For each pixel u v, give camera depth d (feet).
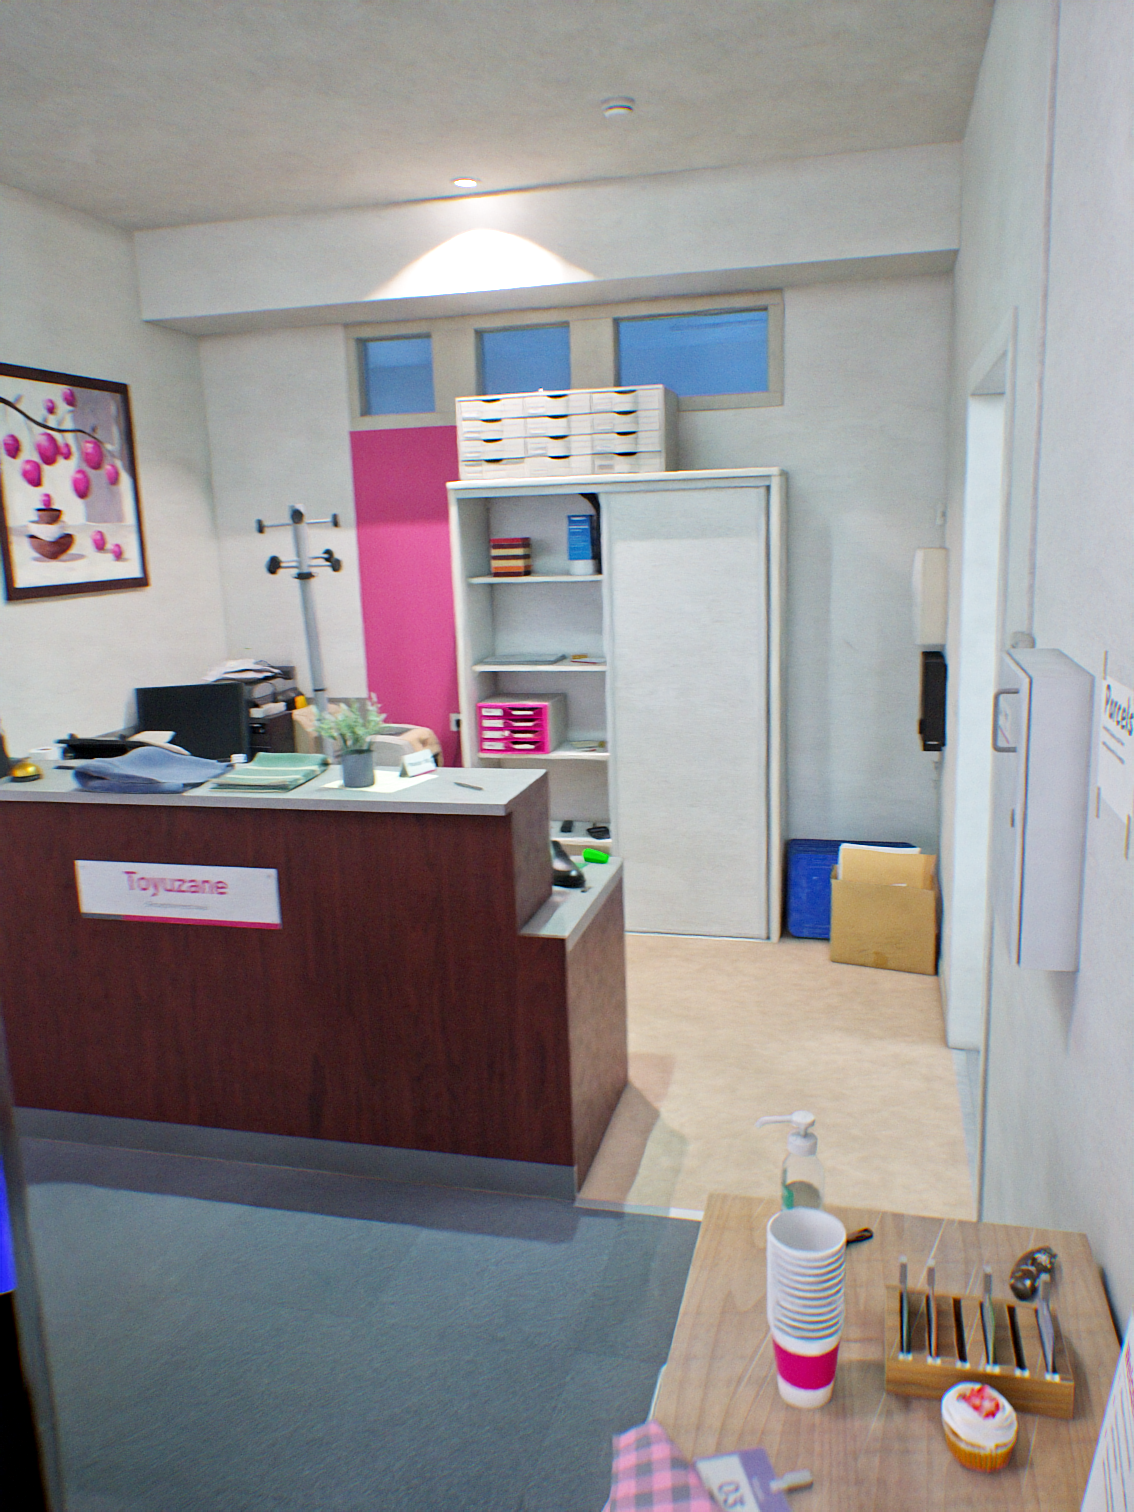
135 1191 10.567
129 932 10.769
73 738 14.669
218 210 15.425
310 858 10.135
